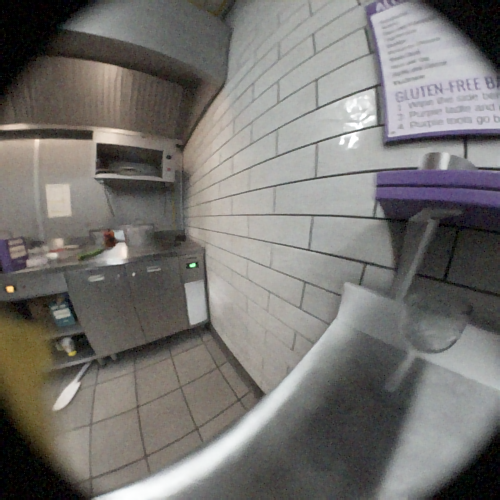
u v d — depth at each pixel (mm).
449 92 97
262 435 109
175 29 343
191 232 1373
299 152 367
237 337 847
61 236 844
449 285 163
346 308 291
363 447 83
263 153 477
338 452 85
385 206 127
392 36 113
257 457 88
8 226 499
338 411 128
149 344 1052
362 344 231
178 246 1101
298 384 170
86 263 591
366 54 171
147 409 571
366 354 208
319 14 188
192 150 1139
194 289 1116
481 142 93
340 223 316
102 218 1069
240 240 668
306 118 328
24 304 504
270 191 478
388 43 125
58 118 542
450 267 162
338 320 308
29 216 622
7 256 304
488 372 83
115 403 539
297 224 412
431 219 103
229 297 848
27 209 601
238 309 779
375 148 228
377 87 187
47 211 727
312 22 213
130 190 1185
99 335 672
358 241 289
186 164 1333
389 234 240
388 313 224
